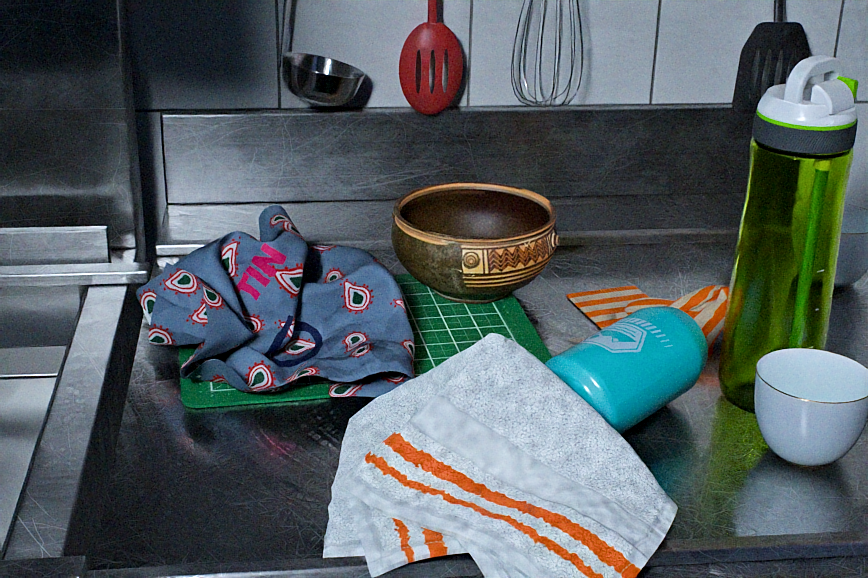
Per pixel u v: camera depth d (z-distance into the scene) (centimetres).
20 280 120.7
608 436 84.1
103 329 113.6
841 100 89.6
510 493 81.7
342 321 107.2
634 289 119.7
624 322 96.5
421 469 82.8
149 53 132.3
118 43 121.6
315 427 96.0
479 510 80.0
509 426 83.4
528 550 77.4
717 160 143.0
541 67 137.7
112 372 108.9
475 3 134.1
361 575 78.9
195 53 132.8
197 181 137.0
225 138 135.4
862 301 119.0
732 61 140.0
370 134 137.1
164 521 84.7
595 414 84.3
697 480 90.6
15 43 120.5
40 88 122.5
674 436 96.0
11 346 130.9
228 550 81.9
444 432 83.0
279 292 103.4
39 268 121.9
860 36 140.5
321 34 133.5
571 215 137.5
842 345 110.6
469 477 82.6
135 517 85.0
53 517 87.4
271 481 89.3
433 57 135.9
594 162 141.4
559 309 115.9
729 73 140.5
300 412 98.0
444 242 110.1
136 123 135.1
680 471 91.6
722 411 99.6
